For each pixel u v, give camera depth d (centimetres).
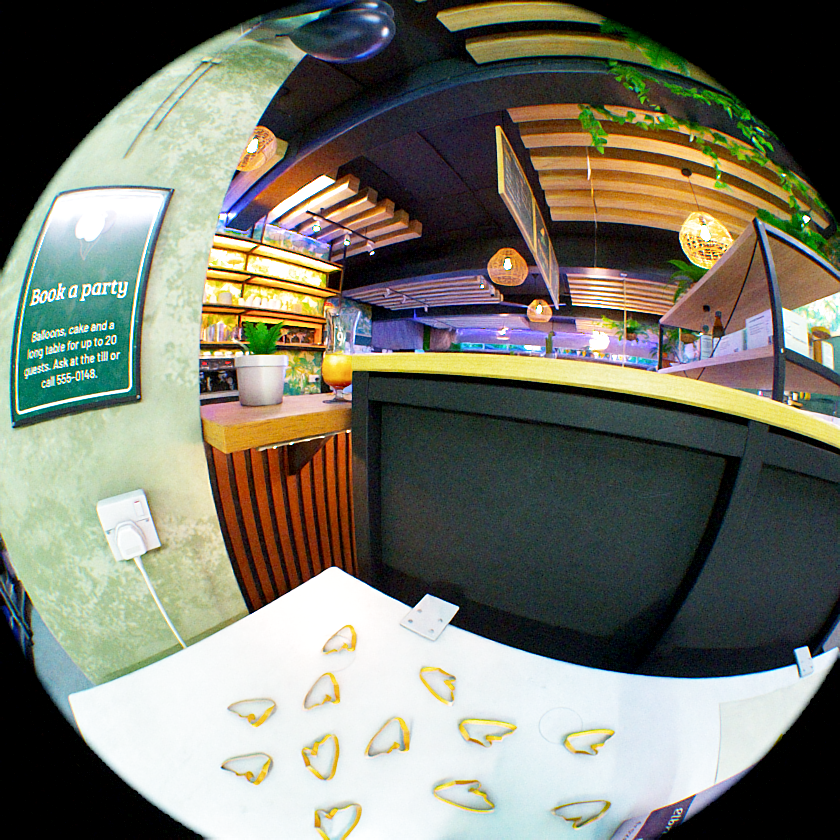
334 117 96.5
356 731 18.6
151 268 21.8
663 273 230.1
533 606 42.3
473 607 48.7
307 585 42.0
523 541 41.6
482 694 24.7
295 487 69.9
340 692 23.6
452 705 23.2
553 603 40.3
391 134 103.1
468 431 43.3
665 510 29.9
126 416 24.2
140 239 17.7
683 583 28.0
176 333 29.0
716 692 12.9
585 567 36.9
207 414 39.4
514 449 40.1
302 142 113.7
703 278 59.1
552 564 39.6
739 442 20.5
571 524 37.3
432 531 50.1
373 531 54.3
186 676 17.7
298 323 298.9
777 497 18.9
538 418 33.8
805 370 22.0
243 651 25.6
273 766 11.2
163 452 30.3
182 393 32.0
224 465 51.5
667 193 109.0
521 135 105.9
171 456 31.6
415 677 27.2
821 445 12.5
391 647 31.9
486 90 61.4
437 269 380.6
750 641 18.7
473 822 7.5
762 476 20.7
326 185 171.8
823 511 11.5
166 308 26.3
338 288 484.5
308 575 76.6
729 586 23.7
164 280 24.5
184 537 33.8
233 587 42.2
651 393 25.8
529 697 23.5
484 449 42.5
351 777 12.6
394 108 79.0
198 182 21.2
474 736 18.8
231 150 22.2
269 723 16.7
